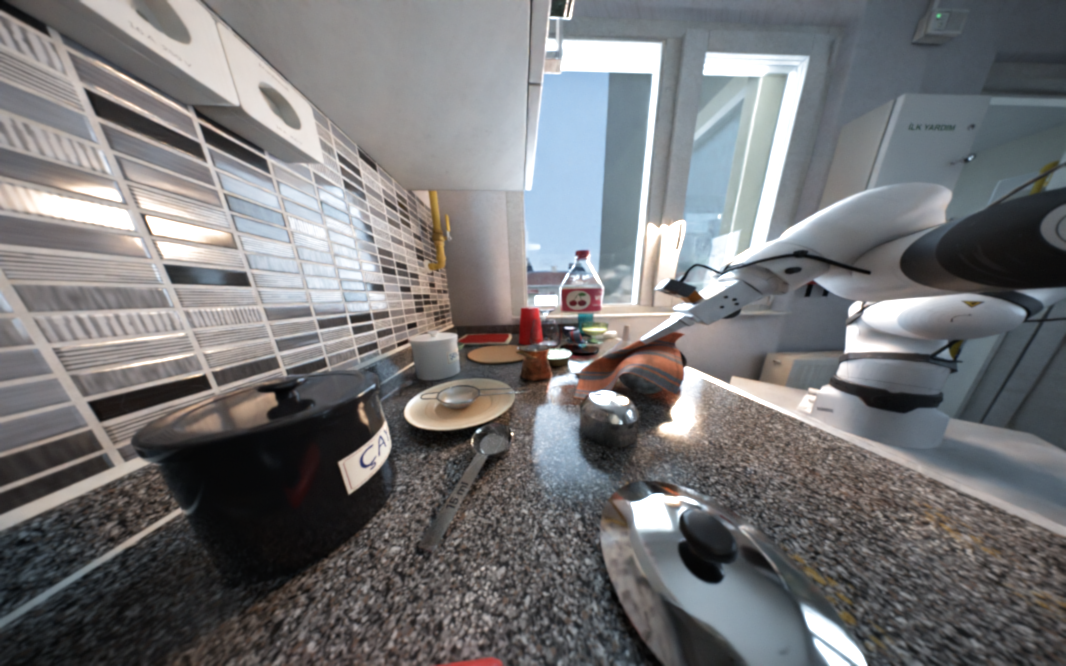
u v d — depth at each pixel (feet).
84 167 0.463
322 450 0.402
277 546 0.382
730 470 0.624
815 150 2.658
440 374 1.340
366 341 1.283
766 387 2.170
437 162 1.443
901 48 2.370
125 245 0.507
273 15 0.685
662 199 2.733
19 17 0.407
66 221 0.442
